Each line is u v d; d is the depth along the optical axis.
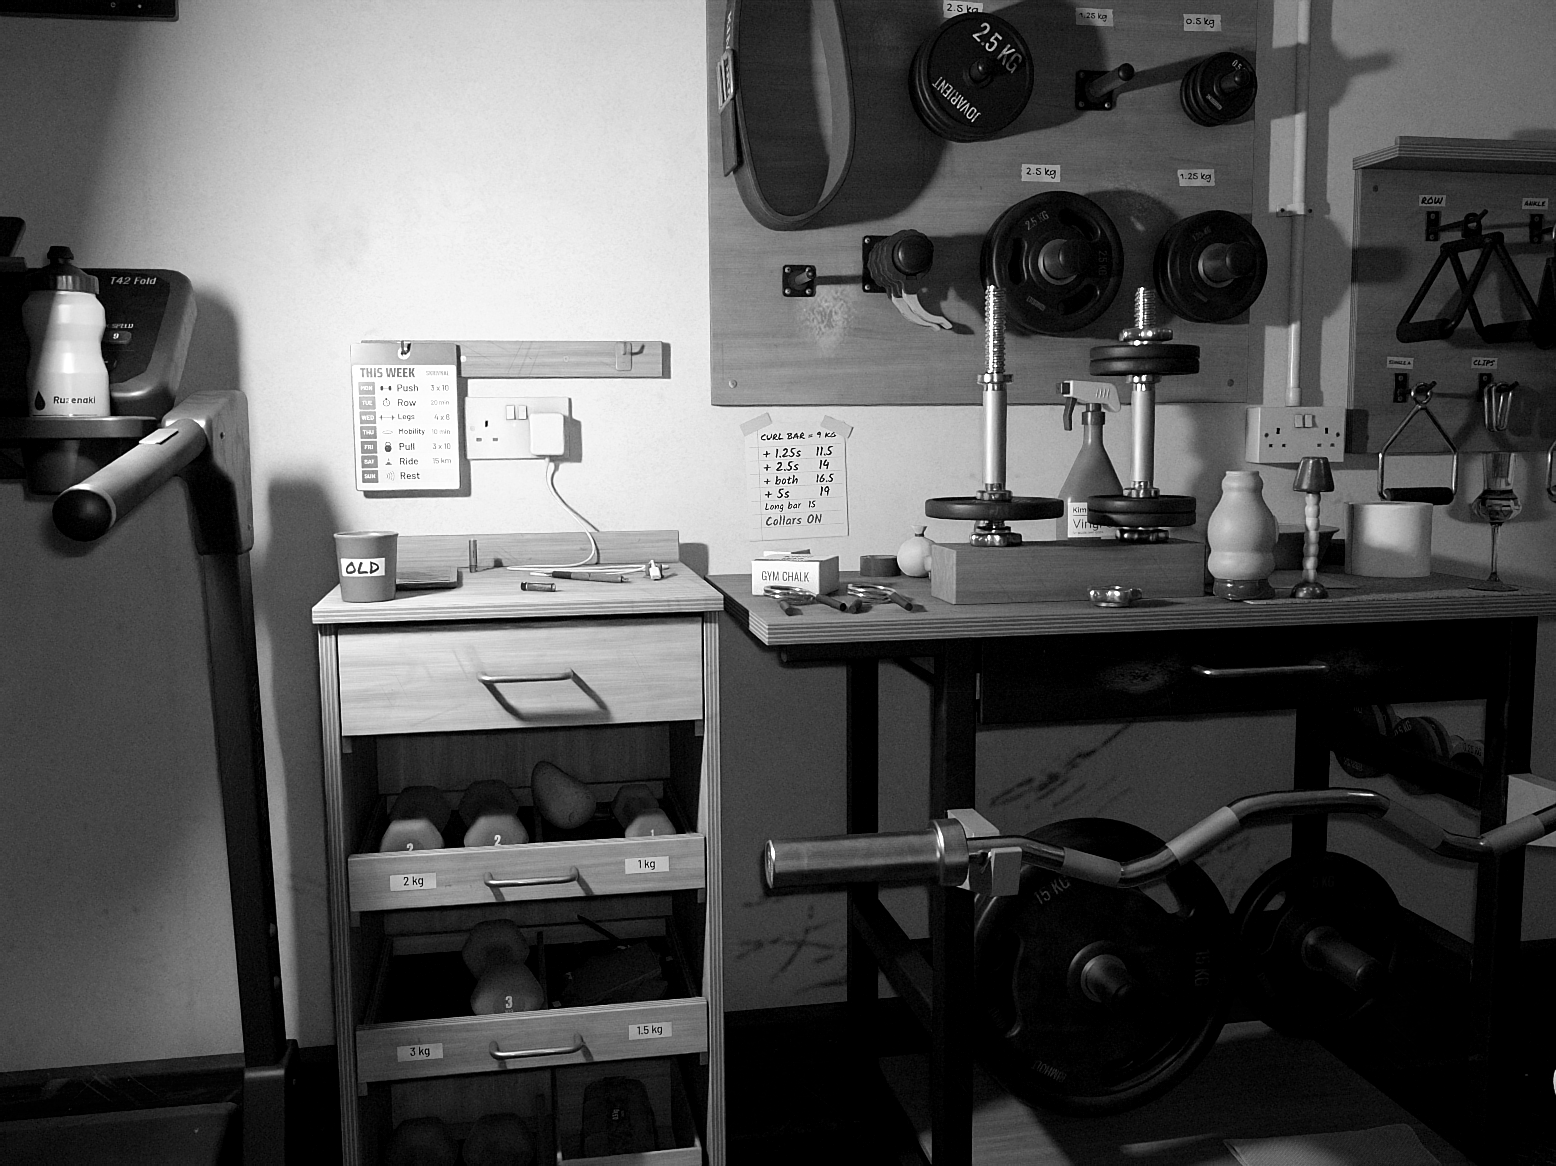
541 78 1.919
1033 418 2.104
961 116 1.936
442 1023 1.590
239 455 1.548
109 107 1.821
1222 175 2.100
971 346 2.055
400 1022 1.593
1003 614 1.554
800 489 2.047
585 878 1.601
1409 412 2.140
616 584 1.699
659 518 2.014
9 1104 1.901
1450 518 2.255
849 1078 2.082
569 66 1.924
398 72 1.883
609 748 1.985
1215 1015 1.825
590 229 1.953
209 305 1.870
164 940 1.947
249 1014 1.680
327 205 1.885
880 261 1.932
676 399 2.001
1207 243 2.036
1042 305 1.992
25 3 1.674
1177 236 2.026
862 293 2.016
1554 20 2.196
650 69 1.945
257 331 1.885
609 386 1.981
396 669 1.536
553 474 1.979
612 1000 1.727
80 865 1.915
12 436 1.328
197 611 1.909
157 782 1.923
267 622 1.928
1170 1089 1.825
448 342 1.916
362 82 1.876
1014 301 1.981
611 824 1.841
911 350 2.039
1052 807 2.177
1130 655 1.606
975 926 1.753
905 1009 2.136
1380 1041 2.299
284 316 1.889
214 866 1.949
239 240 1.868
